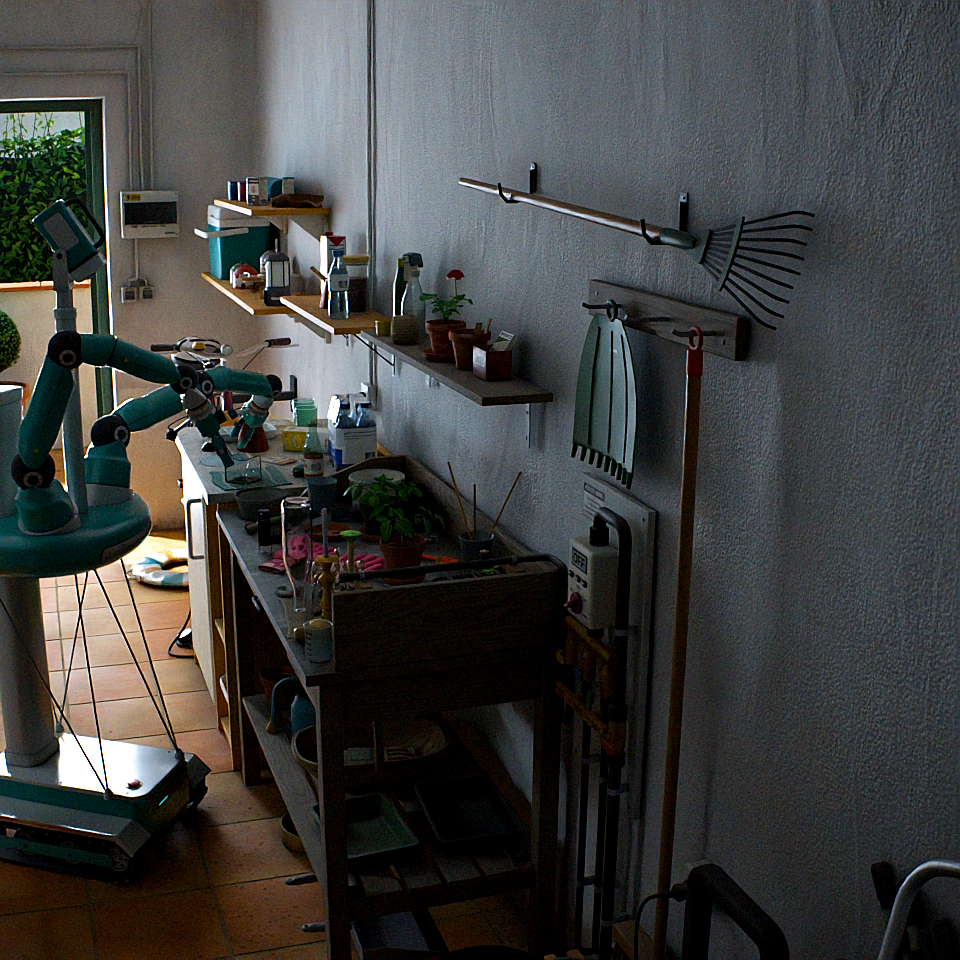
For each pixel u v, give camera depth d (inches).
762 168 75.90
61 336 114.00
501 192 109.24
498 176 118.54
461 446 134.69
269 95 223.19
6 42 219.29
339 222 179.39
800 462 74.76
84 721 166.67
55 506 120.95
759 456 79.15
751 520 80.77
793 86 71.91
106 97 227.97
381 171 156.70
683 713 91.49
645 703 96.45
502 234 118.65
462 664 104.73
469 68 123.57
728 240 77.00
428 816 117.91
